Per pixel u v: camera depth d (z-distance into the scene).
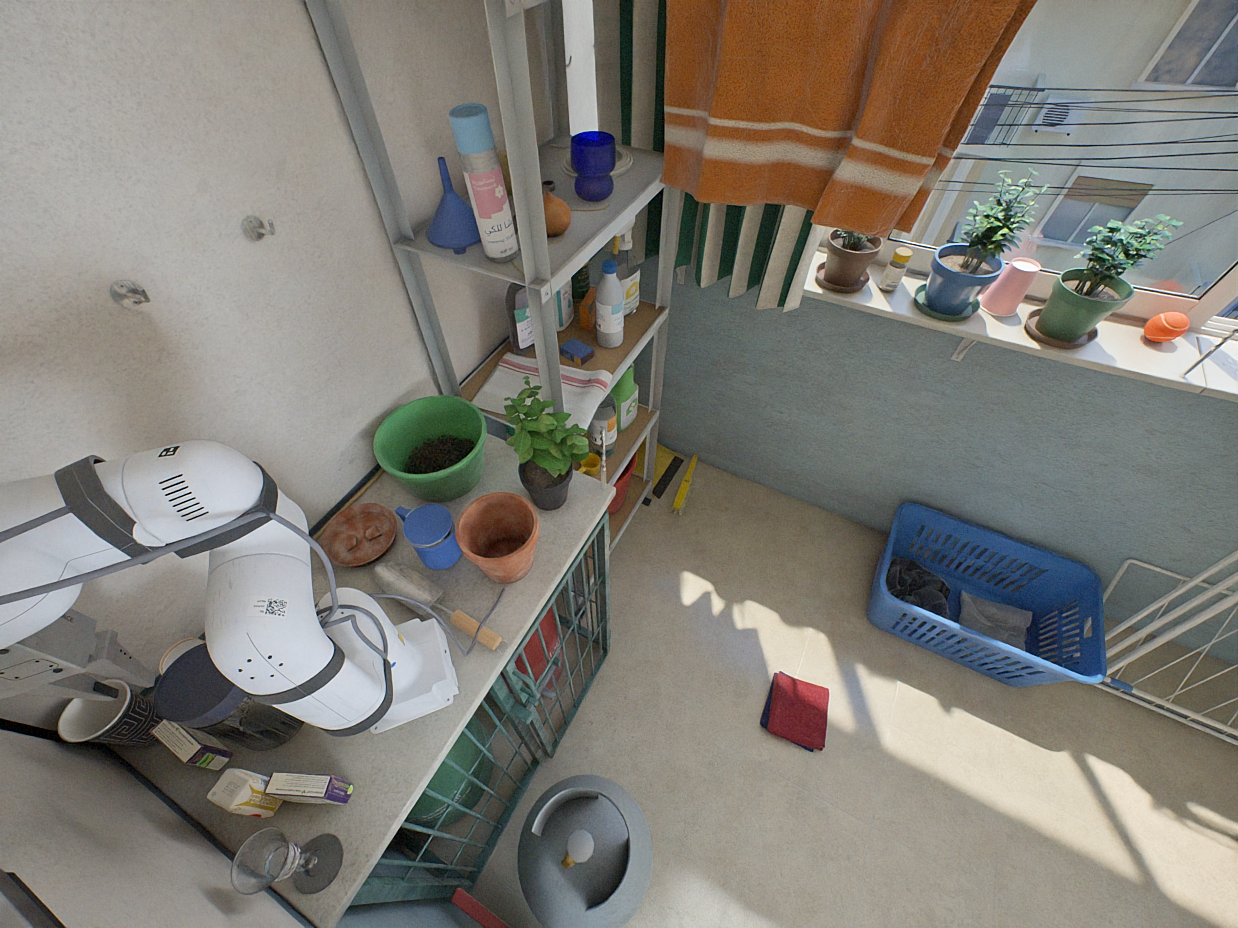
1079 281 1.186
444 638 0.881
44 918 0.342
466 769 1.248
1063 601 1.722
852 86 0.679
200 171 0.658
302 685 0.467
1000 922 1.349
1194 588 1.607
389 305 0.997
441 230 0.914
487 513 0.954
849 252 1.299
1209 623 1.667
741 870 1.415
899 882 1.396
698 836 1.462
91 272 0.604
